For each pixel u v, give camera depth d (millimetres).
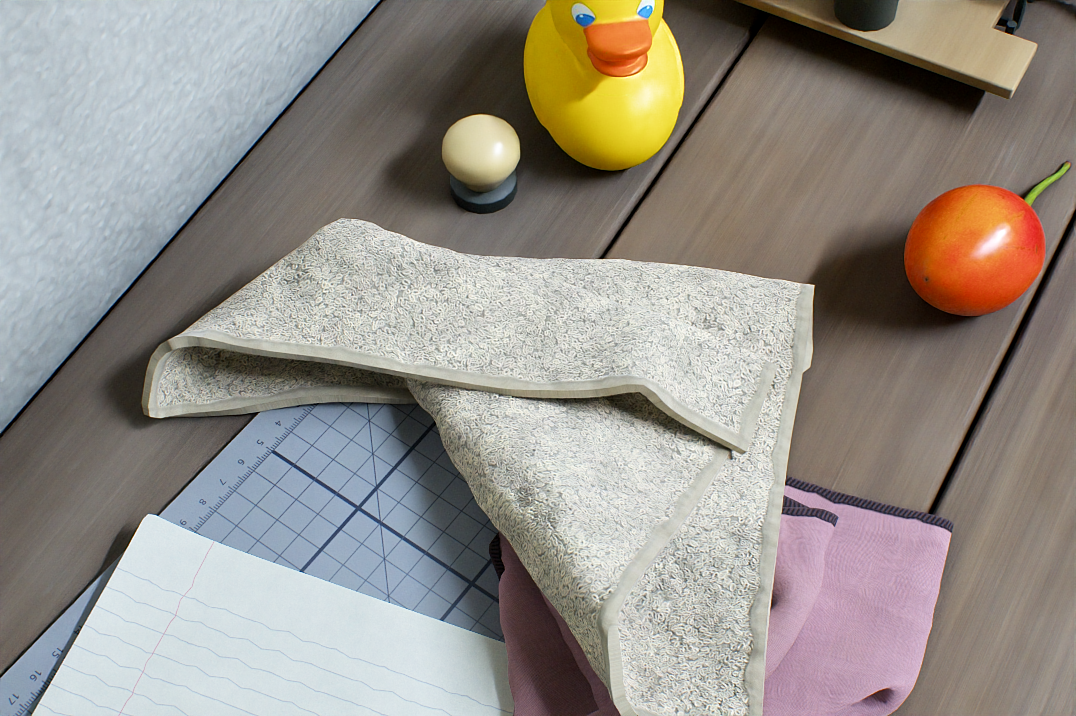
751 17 700
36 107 537
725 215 637
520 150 659
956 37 661
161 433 585
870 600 534
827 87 675
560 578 503
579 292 579
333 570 548
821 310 609
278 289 577
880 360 595
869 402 585
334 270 575
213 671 527
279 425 582
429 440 577
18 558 558
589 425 557
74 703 521
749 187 645
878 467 569
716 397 563
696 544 539
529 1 709
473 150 616
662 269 600
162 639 534
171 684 525
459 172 621
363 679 524
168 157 619
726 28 696
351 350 561
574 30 601
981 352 596
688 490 546
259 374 592
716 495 553
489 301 572
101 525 564
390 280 572
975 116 663
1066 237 629
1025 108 665
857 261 622
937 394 586
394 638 532
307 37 676
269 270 585
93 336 611
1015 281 575
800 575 532
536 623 526
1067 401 583
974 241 567
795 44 690
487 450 542
